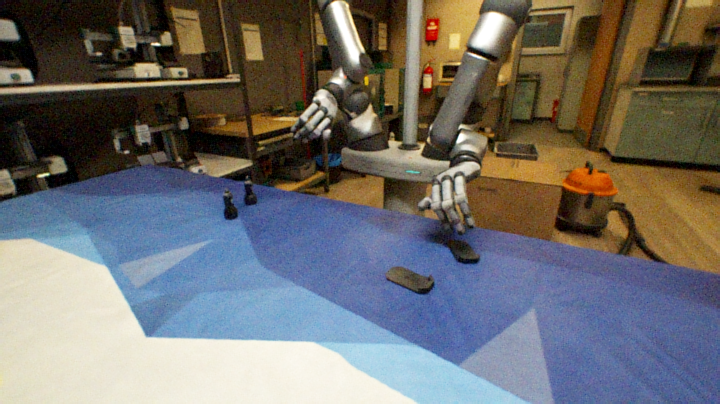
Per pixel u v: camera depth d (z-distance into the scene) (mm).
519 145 2515
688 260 1850
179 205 783
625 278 482
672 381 324
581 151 4229
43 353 373
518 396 313
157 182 952
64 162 1214
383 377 335
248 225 673
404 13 4756
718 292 448
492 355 358
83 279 507
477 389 320
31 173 1157
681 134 3315
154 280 500
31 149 1167
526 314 416
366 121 1151
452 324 402
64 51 1573
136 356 366
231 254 567
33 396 323
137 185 930
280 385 329
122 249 591
